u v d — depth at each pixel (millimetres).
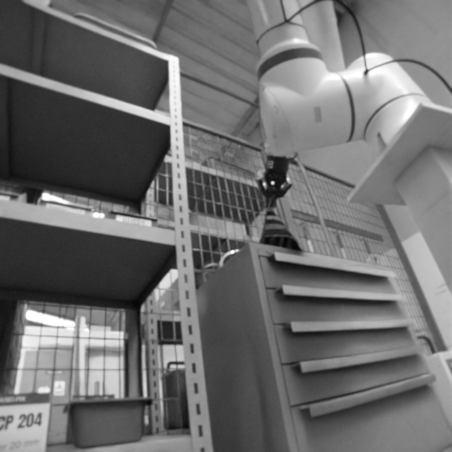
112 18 3633
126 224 663
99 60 1138
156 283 889
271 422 618
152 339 1087
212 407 831
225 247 1701
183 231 733
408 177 529
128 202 1243
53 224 572
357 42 3258
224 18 3638
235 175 2017
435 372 1075
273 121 594
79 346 3632
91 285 890
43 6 938
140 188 1202
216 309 905
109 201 1197
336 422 647
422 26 2562
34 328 6666
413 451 716
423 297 2212
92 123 911
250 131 5048
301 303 795
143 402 554
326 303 846
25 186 1055
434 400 873
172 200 1973
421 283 2293
